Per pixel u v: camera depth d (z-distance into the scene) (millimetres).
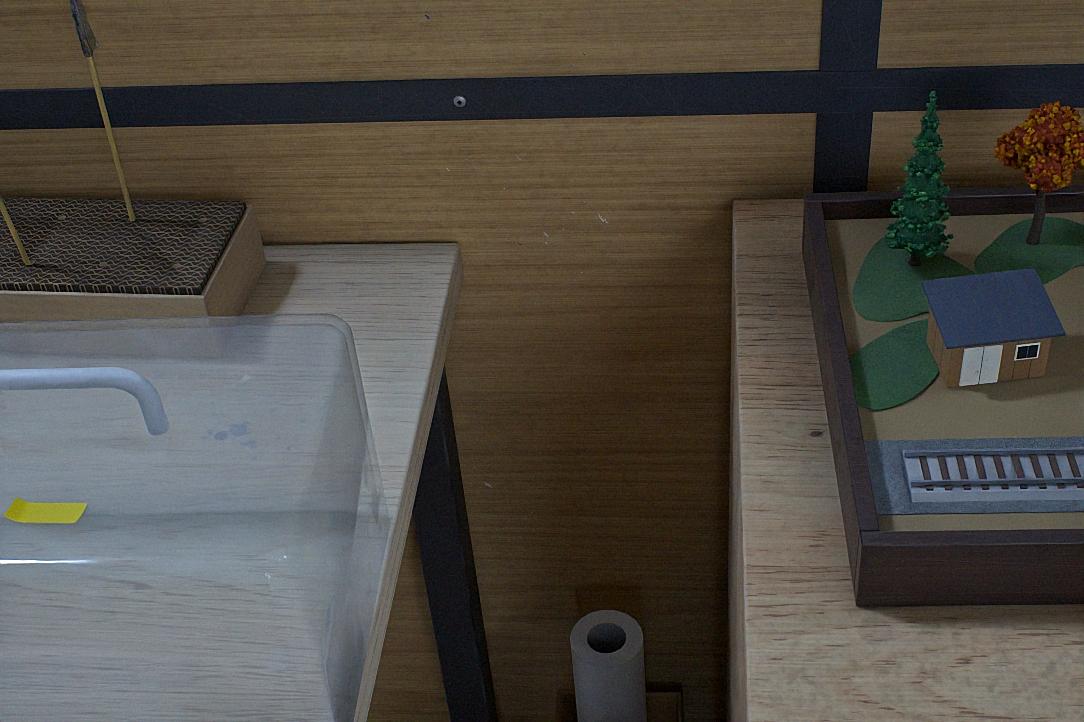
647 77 776
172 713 598
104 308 770
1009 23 742
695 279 862
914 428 621
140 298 762
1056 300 682
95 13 783
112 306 768
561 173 822
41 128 829
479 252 863
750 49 763
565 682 1117
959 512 580
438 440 889
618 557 1022
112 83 810
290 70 795
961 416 624
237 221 809
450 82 788
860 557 560
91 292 768
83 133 833
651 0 751
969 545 552
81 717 600
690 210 831
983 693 541
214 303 771
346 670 577
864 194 742
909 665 553
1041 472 589
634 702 955
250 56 791
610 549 1017
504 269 869
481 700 1051
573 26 764
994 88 763
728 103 782
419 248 850
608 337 896
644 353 901
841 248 727
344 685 573
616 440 950
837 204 741
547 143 811
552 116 796
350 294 819
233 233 802
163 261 778
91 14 783
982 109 771
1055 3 733
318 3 768
